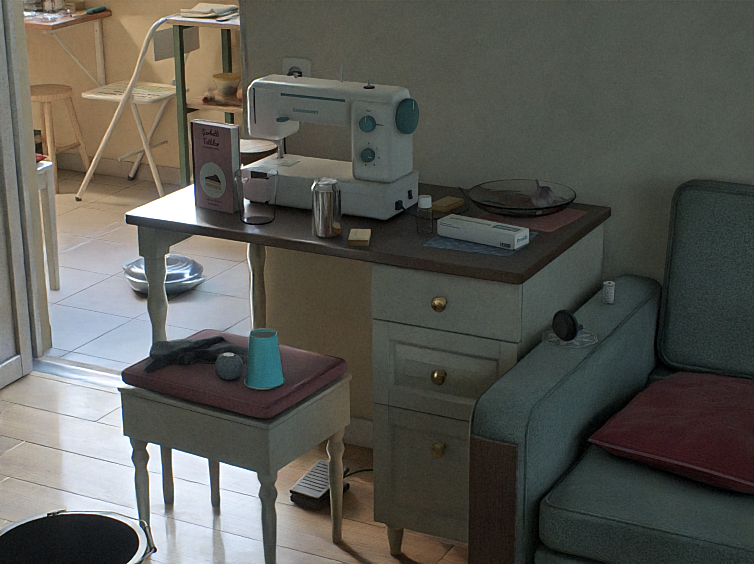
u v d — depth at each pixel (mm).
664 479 2907
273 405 3256
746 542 2698
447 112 3725
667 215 3539
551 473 2946
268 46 3907
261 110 3567
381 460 3450
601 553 2817
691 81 3419
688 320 3385
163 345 3490
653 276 3600
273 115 3557
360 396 4096
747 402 2953
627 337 3288
